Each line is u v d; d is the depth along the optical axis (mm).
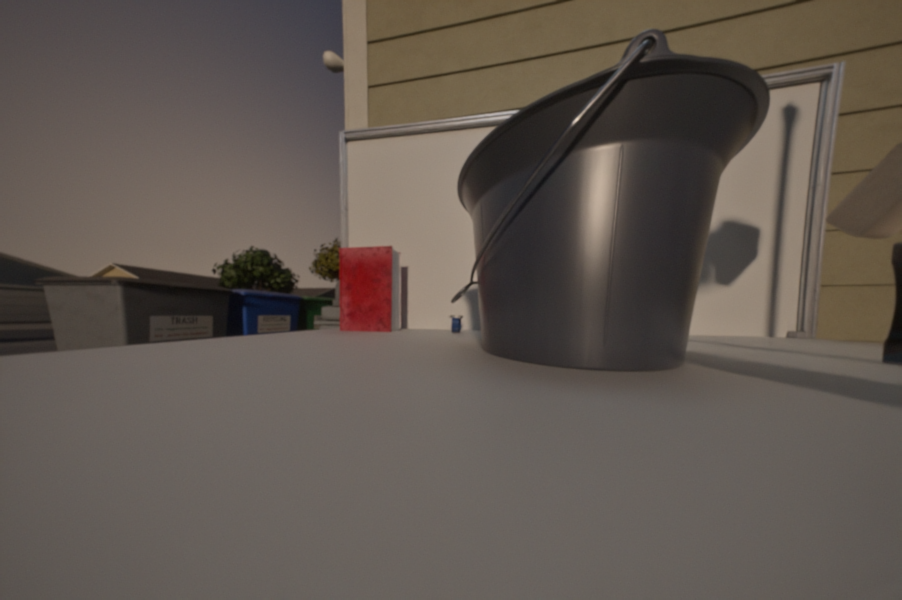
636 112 179
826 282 671
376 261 645
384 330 643
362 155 808
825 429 111
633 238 196
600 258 201
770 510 63
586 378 188
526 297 234
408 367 218
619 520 58
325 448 87
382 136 791
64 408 124
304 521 57
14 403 132
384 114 871
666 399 144
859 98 650
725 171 656
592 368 214
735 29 691
